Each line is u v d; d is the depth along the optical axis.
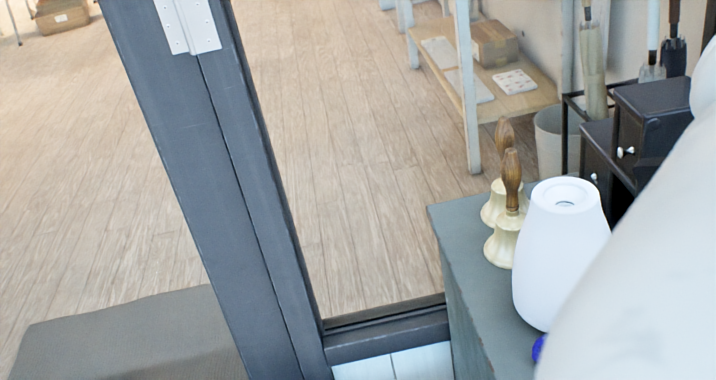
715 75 0.300
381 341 1.136
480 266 0.841
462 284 0.819
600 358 0.100
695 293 0.094
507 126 0.840
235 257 1.021
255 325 1.103
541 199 0.665
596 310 0.106
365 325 1.151
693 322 0.092
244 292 1.061
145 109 0.870
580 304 0.112
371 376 1.213
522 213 0.827
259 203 0.951
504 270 0.826
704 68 0.307
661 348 0.093
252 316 1.091
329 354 1.137
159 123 0.883
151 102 0.866
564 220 0.644
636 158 0.721
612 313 0.103
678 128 0.646
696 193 0.119
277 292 1.046
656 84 0.734
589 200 0.649
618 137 0.763
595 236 0.654
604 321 0.103
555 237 0.655
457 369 1.144
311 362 1.142
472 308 0.780
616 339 0.099
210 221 0.979
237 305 1.074
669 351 0.092
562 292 0.672
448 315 1.097
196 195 0.951
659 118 0.638
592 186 0.668
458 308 0.947
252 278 1.047
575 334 0.108
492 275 0.823
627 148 0.741
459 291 0.813
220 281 1.043
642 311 0.099
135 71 0.840
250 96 0.882
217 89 0.849
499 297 0.787
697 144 0.158
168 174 0.940
